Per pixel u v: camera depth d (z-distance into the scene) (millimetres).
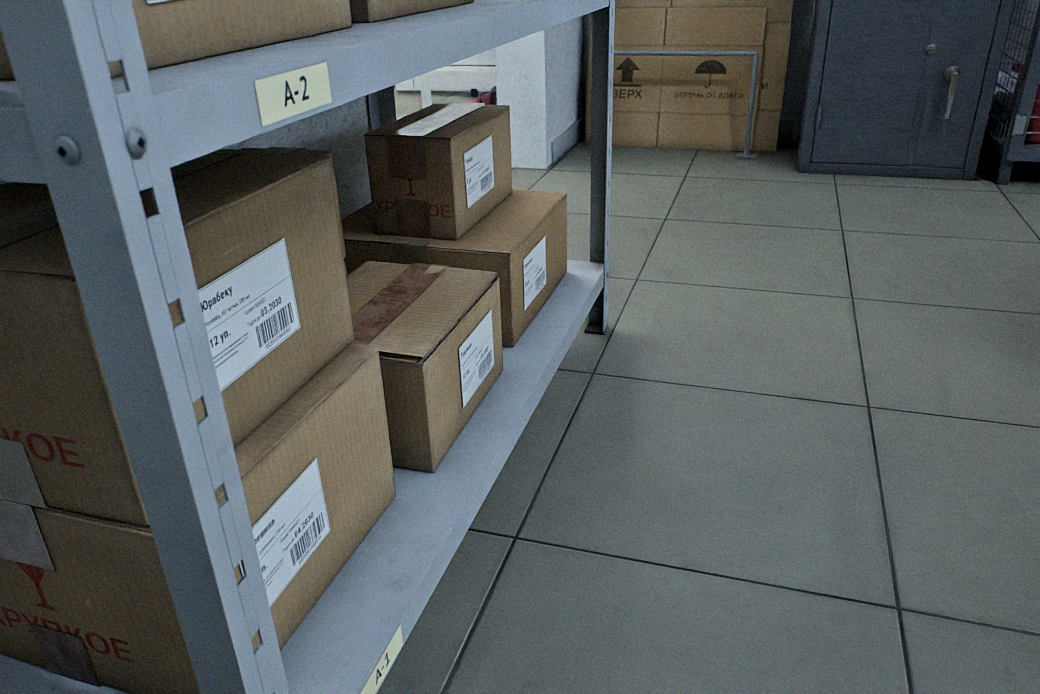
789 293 1500
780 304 1456
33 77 299
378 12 627
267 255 574
